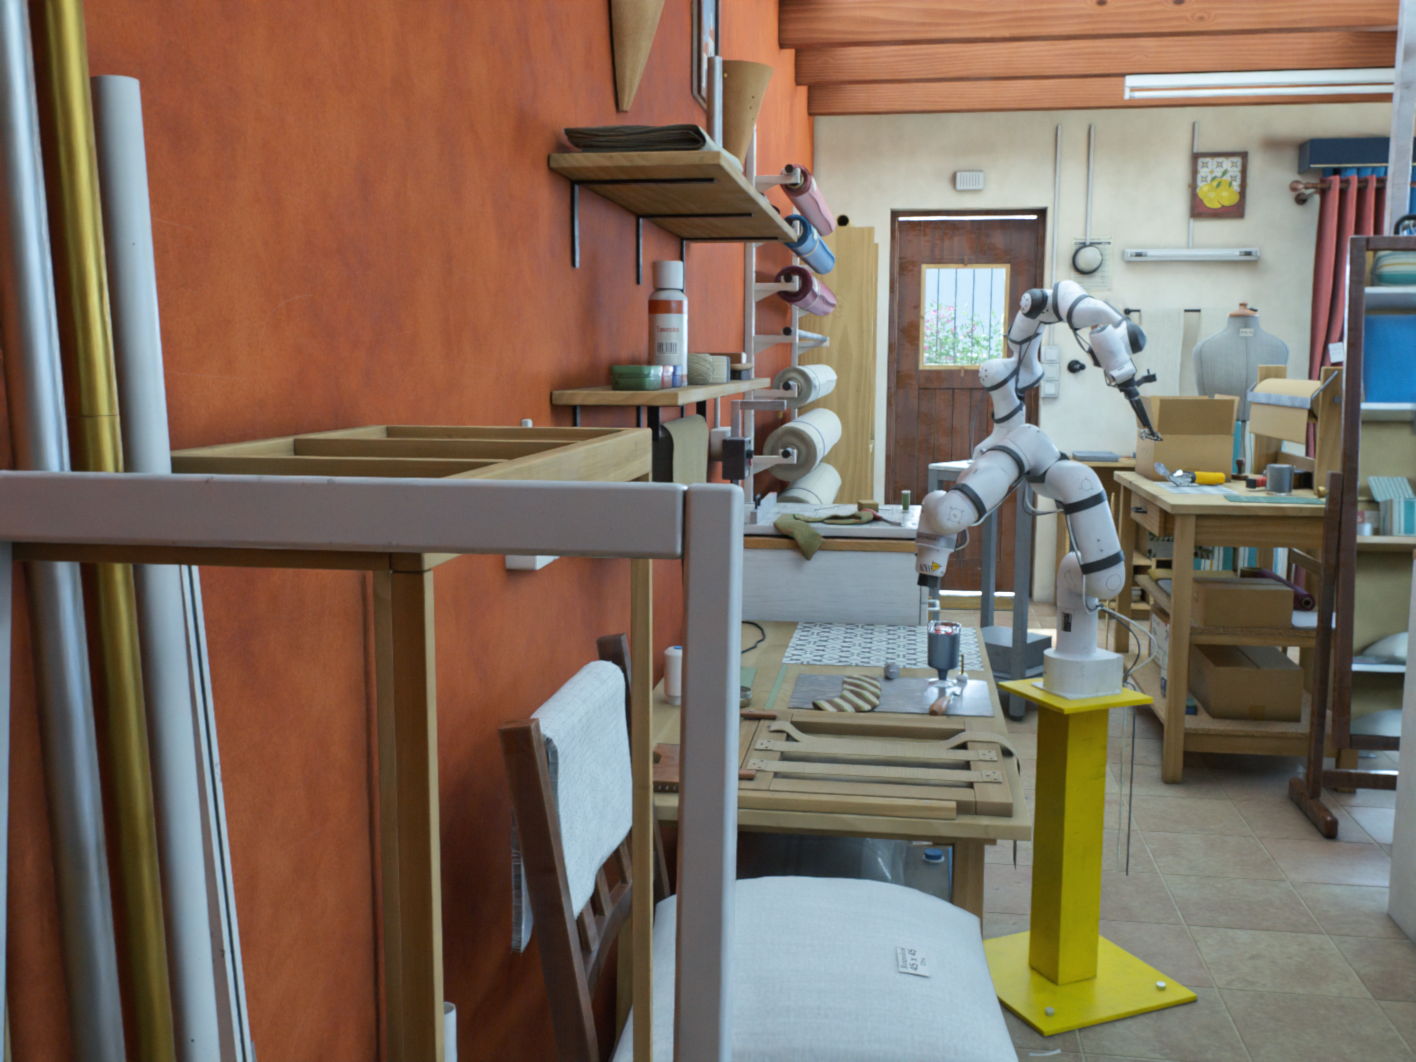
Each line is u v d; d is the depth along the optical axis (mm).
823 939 1532
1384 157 6227
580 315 2068
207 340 971
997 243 6898
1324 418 4061
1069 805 2629
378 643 1261
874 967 1479
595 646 2222
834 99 6316
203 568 973
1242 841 3514
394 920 1296
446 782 1506
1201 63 5382
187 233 940
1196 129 6509
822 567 3229
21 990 781
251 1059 977
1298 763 4196
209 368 974
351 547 617
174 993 850
